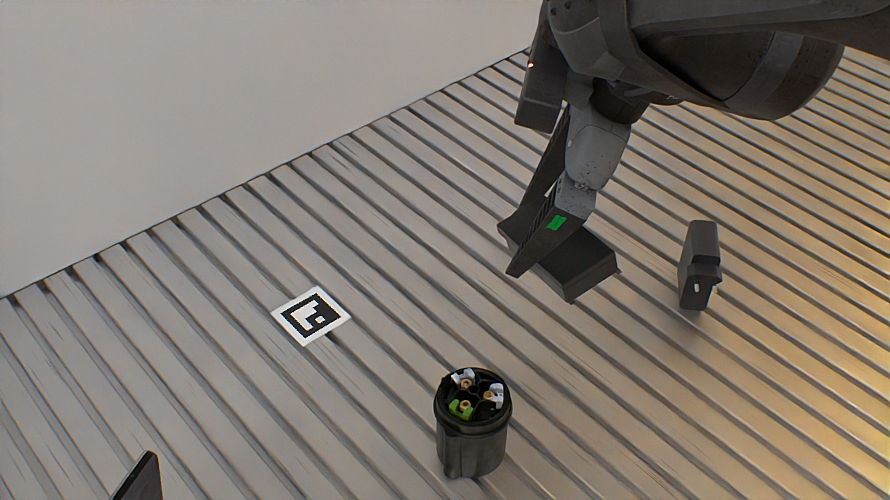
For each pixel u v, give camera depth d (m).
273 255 1.038
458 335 0.953
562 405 0.882
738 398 0.890
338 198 1.115
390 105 1.245
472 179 1.146
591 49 0.494
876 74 1.341
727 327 0.973
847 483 0.819
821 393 0.896
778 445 0.849
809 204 1.115
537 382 0.903
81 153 0.954
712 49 0.494
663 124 1.240
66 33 0.872
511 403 0.798
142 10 0.913
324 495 0.805
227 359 0.937
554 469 0.828
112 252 1.039
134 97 0.961
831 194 1.130
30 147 0.910
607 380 0.906
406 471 0.825
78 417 0.866
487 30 1.301
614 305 0.984
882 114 1.268
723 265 1.032
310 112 1.149
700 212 1.113
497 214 1.097
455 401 0.775
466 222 1.096
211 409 0.875
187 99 1.009
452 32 1.252
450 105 1.270
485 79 1.327
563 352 0.935
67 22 0.867
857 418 0.873
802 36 0.502
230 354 0.927
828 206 1.112
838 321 0.968
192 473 0.822
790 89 0.518
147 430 0.870
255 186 1.131
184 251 1.041
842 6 0.350
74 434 0.852
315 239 1.059
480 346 0.938
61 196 0.965
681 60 0.497
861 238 1.070
